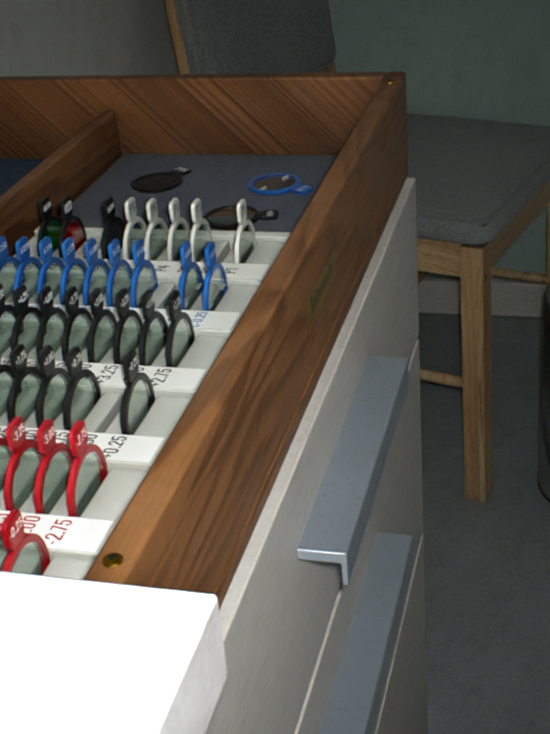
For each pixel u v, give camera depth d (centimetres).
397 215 83.1
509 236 177.2
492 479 186.4
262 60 187.2
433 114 224.5
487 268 168.0
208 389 46.5
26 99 92.1
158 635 30.0
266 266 67.2
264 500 52.5
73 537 46.0
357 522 59.3
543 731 143.6
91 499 48.8
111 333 62.1
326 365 64.8
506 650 156.3
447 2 213.5
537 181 177.7
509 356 225.8
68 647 29.9
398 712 96.3
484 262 166.5
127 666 29.1
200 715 30.3
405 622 97.5
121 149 92.2
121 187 85.1
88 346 58.7
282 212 78.2
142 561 38.0
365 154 71.4
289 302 55.0
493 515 182.3
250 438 49.7
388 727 91.2
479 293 168.3
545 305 172.1
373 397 69.5
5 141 94.4
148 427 53.4
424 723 114.9
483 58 216.9
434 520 182.4
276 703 55.1
